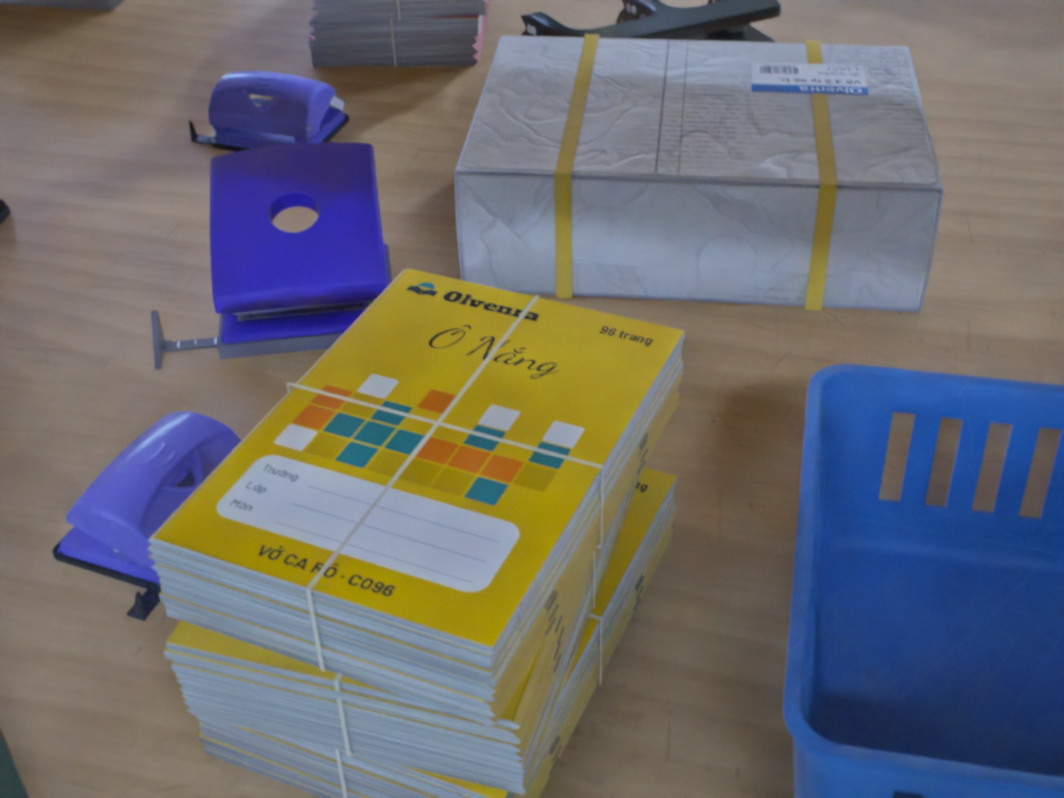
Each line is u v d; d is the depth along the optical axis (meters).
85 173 1.186
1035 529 0.763
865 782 0.547
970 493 0.759
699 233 0.965
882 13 1.433
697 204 0.951
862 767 0.533
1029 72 1.309
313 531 0.595
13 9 1.495
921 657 0.724
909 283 0.971
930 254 0.957
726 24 1.238
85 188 1.165
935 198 0.928
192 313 1.007
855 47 1.111
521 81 1.073
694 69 1.084
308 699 0.606
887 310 0.991
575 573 0.630
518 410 0.660
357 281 0.932
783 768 0.673
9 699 0.718
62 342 0.981
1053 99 1.261
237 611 0.600
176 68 1.360
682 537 0.805
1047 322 0.974
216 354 0.965
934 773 0.527
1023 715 0.692
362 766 0.632
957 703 0.699
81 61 1.378
